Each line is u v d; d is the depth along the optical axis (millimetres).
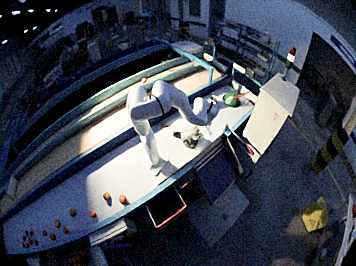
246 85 2970
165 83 545
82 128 1073
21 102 1700
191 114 602
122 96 1206
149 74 1568
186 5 3515
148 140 751
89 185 856
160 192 779
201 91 1428
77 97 1441
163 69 1653
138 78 1503
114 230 601
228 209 1166
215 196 910
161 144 1109
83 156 900
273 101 677
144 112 500
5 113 883
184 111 607
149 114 512
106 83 1651
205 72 1629
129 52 2625
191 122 637
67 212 673
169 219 675
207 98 1476
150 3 13288
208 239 997
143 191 858
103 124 1116
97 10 21116
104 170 952
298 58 2394
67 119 1133
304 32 1813
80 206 733
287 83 802
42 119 1138
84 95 1505
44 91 2580
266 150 932
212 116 680
